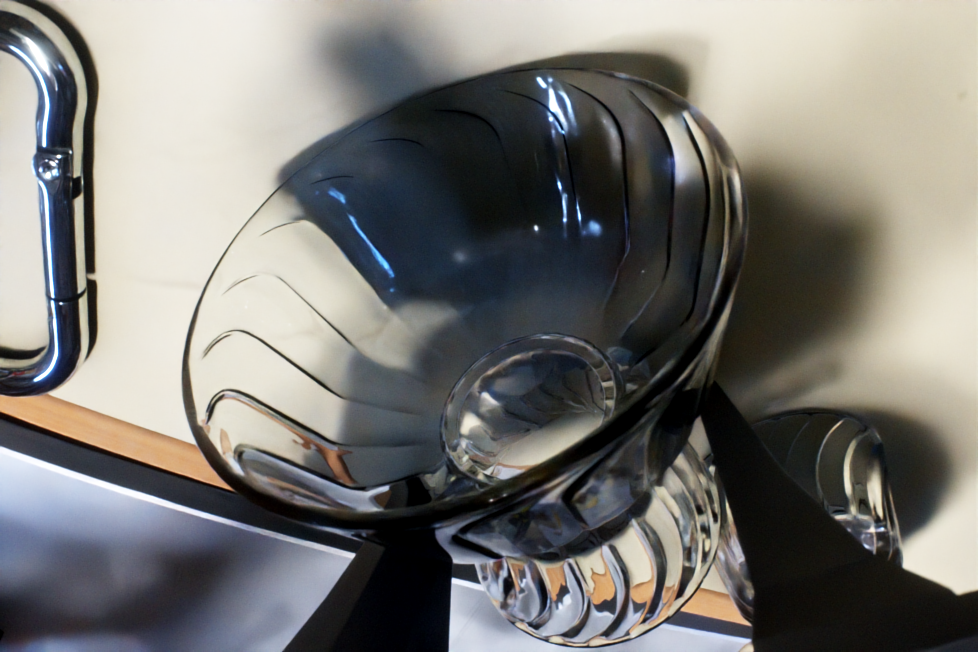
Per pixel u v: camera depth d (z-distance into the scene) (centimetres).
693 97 16.5
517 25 15.6
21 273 19.0
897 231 18.6
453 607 34.3
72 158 16.1
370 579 14.6
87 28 15.2
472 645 36.4
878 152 17.3
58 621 36.0
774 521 10.6
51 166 15.9
